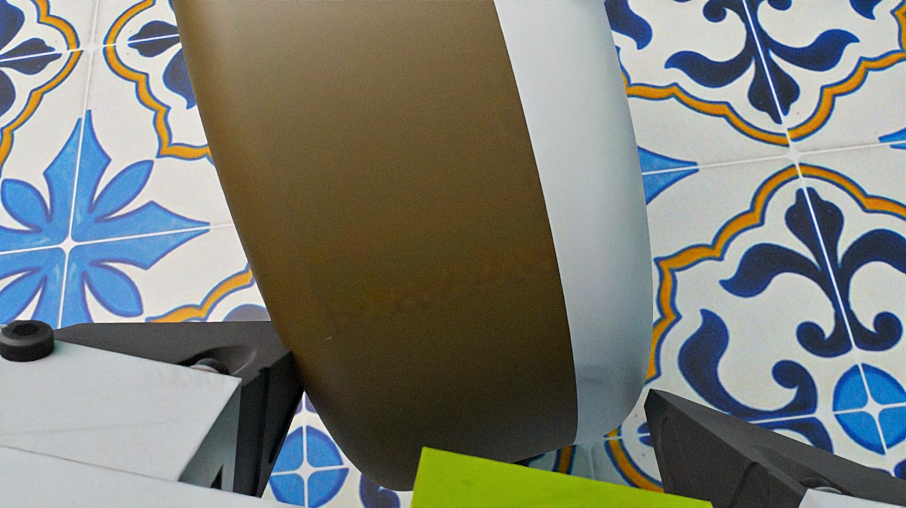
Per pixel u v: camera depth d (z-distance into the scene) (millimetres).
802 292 240
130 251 268
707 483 115
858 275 240
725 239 249
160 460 69
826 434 222
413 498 60
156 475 67
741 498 104
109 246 270
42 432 70
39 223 276
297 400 133
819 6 282
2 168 288
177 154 282
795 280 241
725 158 261
